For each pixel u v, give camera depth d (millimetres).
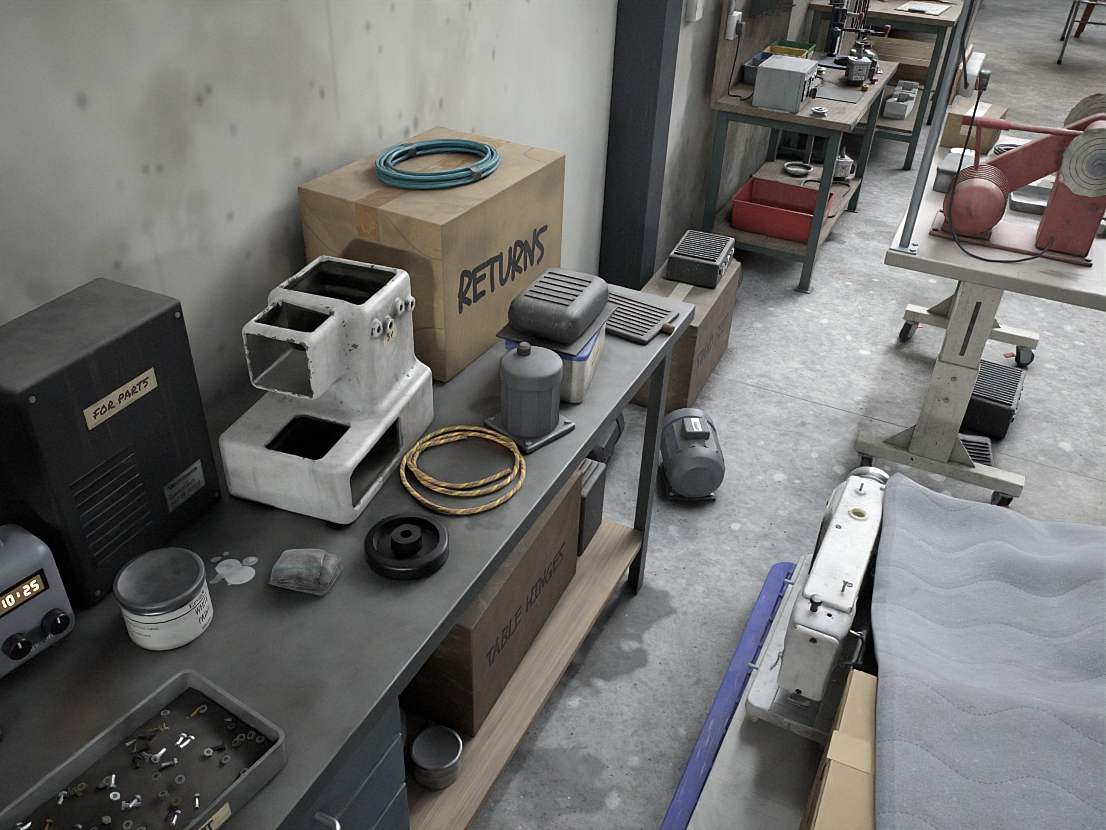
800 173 4453
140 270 1369
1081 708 1289
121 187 1298
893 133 5048
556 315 1530
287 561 1203
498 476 1417
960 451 2617
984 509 1824
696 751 1790
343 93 1676
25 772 980
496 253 1658
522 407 1461
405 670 1117
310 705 1064
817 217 3629
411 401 1427
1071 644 1506
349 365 1323
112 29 1216
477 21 2017
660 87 2752
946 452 2615
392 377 1414
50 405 1031
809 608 1627
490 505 1357
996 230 2401
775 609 2117
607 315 1652
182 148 1377
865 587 1979
